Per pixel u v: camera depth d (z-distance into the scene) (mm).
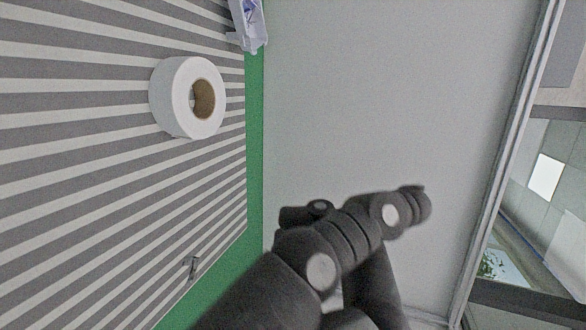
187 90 431
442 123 685
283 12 745
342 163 815
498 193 661
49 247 311
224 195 692
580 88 690
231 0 525
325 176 848
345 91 749
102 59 342
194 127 461
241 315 76
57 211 315
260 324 73
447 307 831
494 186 659
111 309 406
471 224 732
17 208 277
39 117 285
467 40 616
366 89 727
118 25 356
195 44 507
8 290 278
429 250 797
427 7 624
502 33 589
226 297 84
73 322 351
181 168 517
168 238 509
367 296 100
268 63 805
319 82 767
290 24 748
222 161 659
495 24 589
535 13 560
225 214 710
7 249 273
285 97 817
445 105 671
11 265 278
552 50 623
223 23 583
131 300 441
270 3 750
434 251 793
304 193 894
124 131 387
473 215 724
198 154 563
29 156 281
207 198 618
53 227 313
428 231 781
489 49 606
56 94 297
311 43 743
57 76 296
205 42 534
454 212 739
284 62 786
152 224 464
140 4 383
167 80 404
